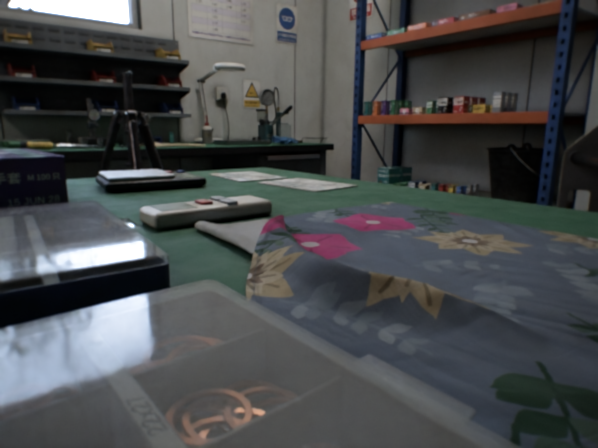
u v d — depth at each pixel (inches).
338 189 27.66
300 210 20.56
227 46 116.03
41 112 86.16
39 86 90.49
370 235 15.51
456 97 84.33
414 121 91.75
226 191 26.52
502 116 76.75
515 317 8.80
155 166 58.47
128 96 53.57
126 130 54.19
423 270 11.72
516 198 82.04
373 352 7.42
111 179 25.40
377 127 122.85
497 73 93.91
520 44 89.38
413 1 108.41
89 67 95.67
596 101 65.08
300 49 130.82
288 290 9.93
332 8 131.22
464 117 82.56
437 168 108.84
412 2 108.68
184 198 23.83
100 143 76.89
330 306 9.16
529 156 78.90
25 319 7.67
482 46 95.81
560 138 71.05
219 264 12.40
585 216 19.53
